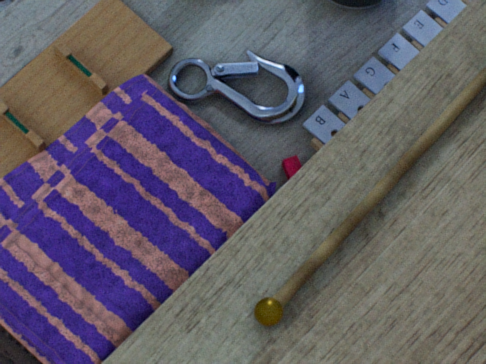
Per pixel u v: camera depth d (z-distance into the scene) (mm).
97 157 984
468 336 642
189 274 954
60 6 1072
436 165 673
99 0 1075
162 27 1069
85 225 964
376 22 1078
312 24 1075
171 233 964
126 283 945
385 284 650
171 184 978
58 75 1038
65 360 927
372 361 636
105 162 982
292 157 1019
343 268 652
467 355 639
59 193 975
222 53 1063
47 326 937
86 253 957
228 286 647
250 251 653
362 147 675
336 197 665
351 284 649
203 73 1056
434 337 641
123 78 1039
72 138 1010
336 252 655
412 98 686
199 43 1065
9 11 1069
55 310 941
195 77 1054
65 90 1033
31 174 998
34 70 1038
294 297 646
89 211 968
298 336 639
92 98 1032
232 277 648
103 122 1008
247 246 654
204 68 1045
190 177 980
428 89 688
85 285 949
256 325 640
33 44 1059
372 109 683
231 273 649
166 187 977
